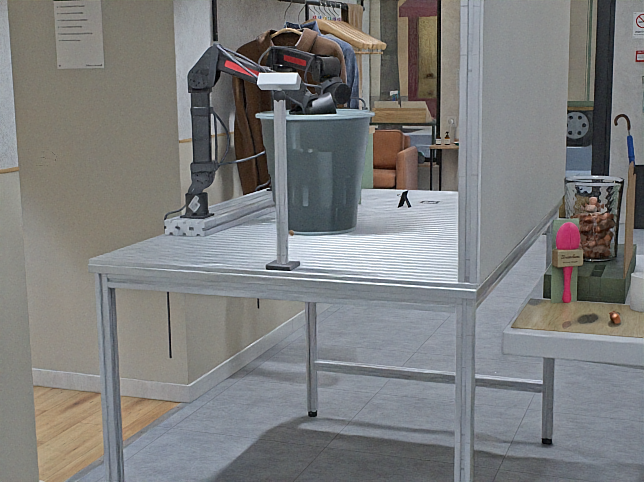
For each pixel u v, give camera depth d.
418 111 8.893
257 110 4.032
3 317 2.852
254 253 2.413
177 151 3.785
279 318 4.800
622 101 7.909
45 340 4.143
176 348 3.933
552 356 2.118
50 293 4.094
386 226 2.777
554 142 3.050
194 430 3.657
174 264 2.295
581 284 2.400
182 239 2.616
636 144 7.927
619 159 7.990
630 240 2.517
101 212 3.946
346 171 2.618
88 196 3.954
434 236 2.611
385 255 2.367
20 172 4.044
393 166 8.222
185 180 3.838
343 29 4.336
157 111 3.785
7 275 2.859
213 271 2.262
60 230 4.026
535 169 2.707
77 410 3.885
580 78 7.975
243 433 3.621
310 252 2.416
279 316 4.798
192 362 3.967
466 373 2.103
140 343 3.986
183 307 3.891
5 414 2.881
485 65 1.999
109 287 2.382
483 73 1.984
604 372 4.265
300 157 2.587
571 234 2.336
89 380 4.088
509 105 2.280
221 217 2.734
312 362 3.739
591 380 4.162
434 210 3.057
